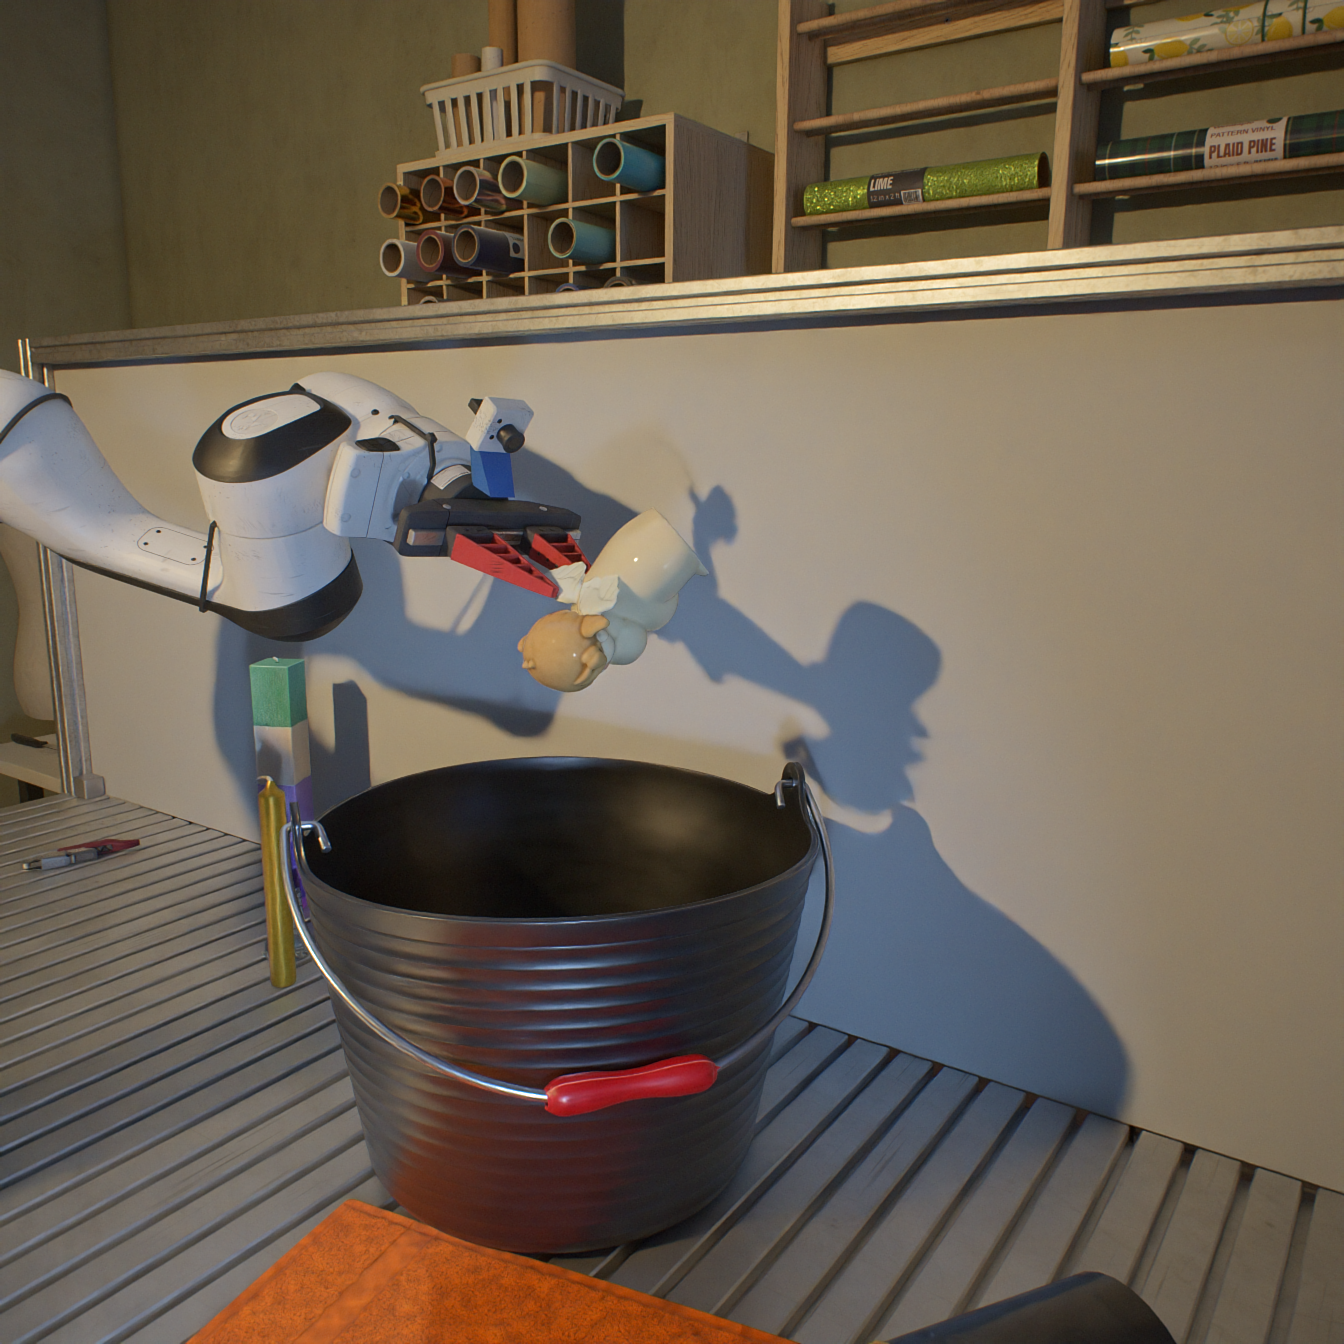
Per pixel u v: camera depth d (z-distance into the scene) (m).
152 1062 0.885
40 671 2.206
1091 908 0.804
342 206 2.116
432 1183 0.669
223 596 0.884
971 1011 0.869
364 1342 0.607
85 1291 0.647
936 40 1.435
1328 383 0.673
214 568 0.897
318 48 2.087
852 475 0.855
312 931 1.123
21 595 2.228
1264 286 0.665
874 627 0.864
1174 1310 0.639
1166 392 0.724
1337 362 0.669
